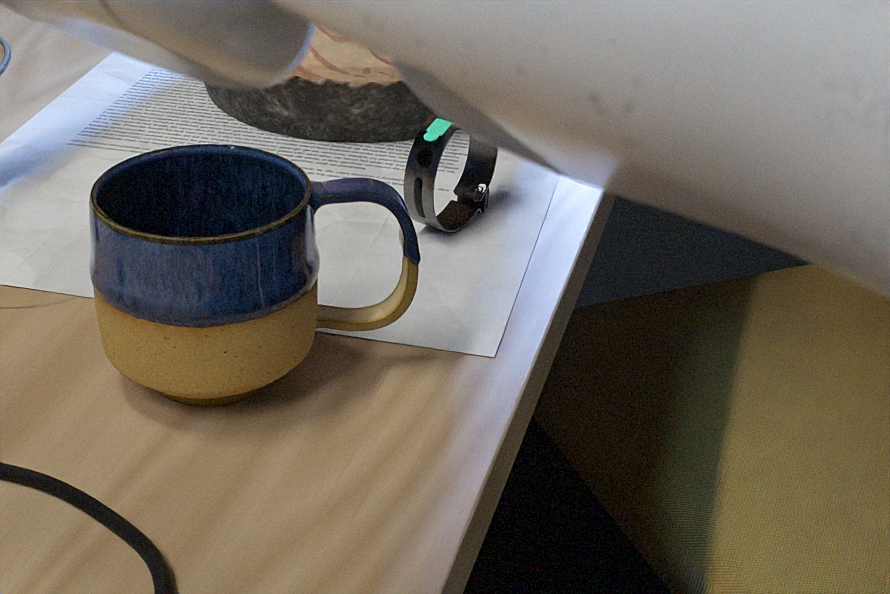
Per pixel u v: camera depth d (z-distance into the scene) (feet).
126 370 1.717
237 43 0.800
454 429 1.758
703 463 3.001
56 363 1.855
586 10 0.584
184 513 1.596
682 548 2.803
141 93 2.672
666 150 0.619
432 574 1.522
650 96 0.596
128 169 1.771
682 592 2.781
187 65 0.862
